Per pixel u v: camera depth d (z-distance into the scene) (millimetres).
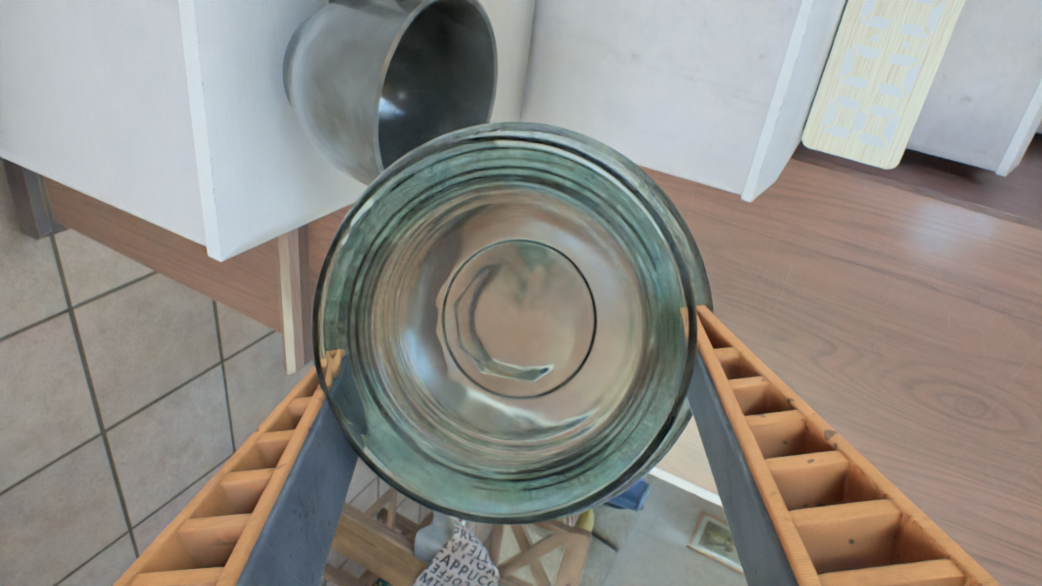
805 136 498
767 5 383
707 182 444
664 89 431
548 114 476
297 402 117
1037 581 639
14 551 1387
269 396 1988
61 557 1503
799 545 74
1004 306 557
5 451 1297
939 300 580
